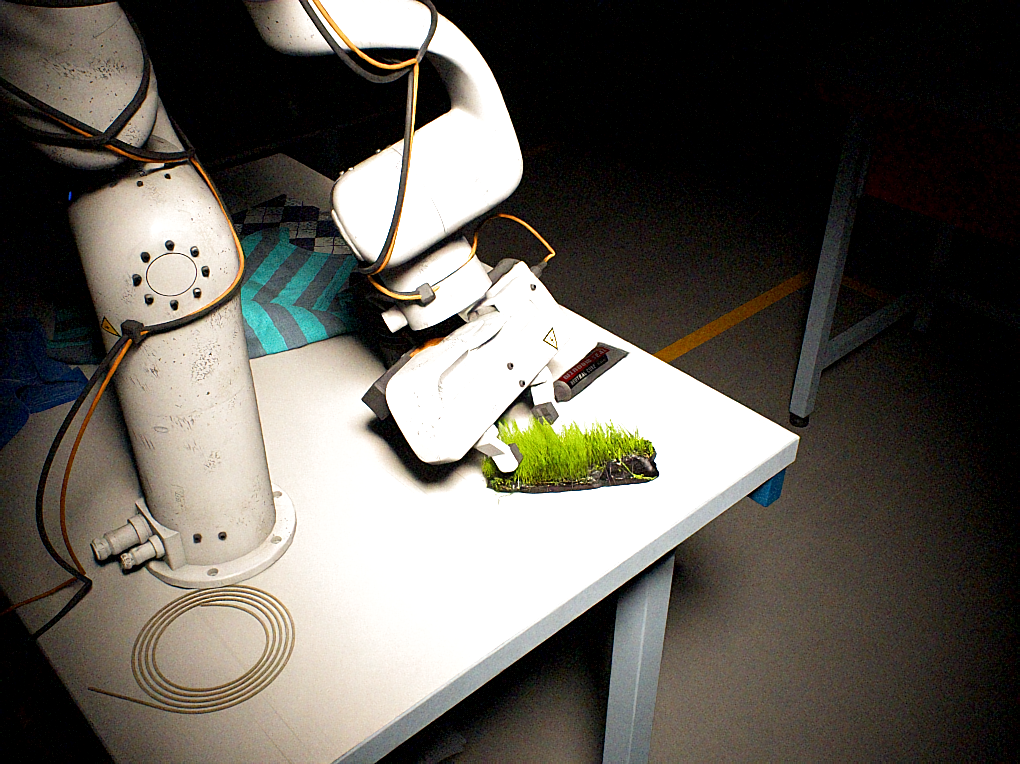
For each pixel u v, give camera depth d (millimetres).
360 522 843
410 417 771
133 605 768
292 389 998
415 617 758
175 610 761
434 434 764
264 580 789
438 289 781
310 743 670
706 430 944
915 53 1900
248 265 1172
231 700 696
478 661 726
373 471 896
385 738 685
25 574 794
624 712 1152
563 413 966
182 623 754
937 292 2553
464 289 787
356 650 733
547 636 777
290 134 3249
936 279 2540
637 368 1028
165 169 658
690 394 991
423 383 755
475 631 747
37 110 572
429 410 756
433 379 758
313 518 847
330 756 662
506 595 776
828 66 1861
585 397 987
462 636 744
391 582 787
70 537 828
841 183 2016
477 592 779
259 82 3429
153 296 640
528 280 872
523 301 862
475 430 789
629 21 3408
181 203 633
